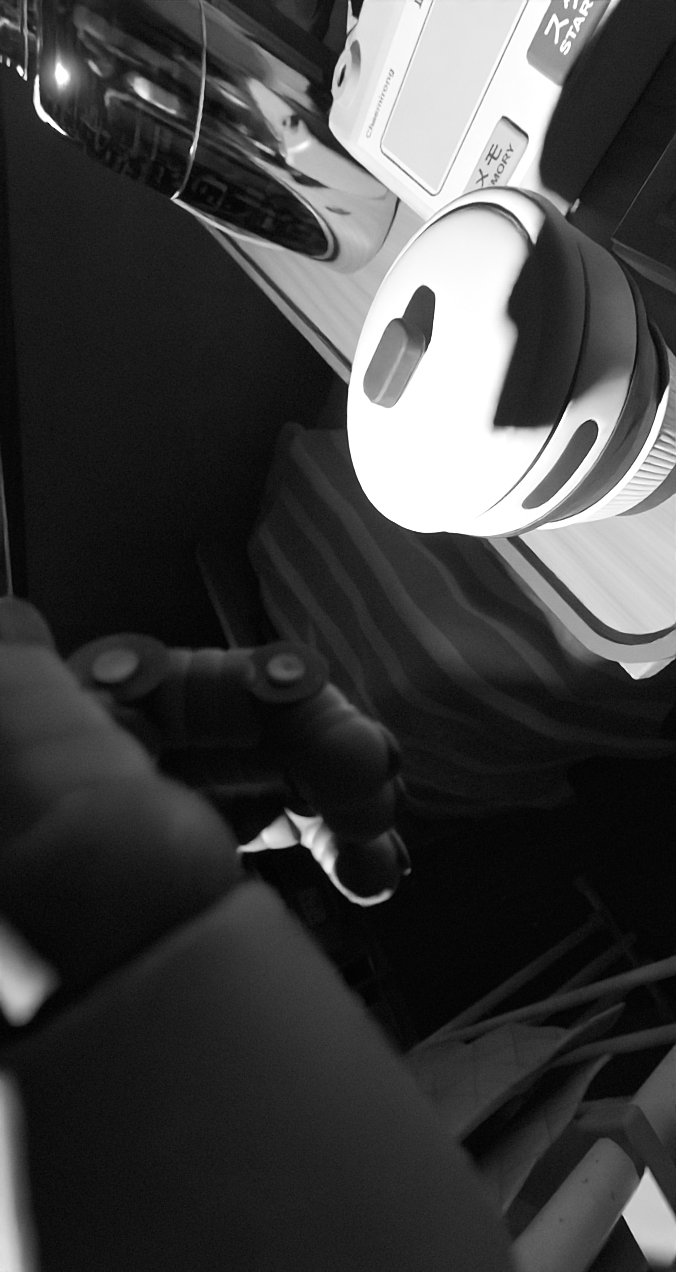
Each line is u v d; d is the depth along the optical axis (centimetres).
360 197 30.0
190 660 6.6
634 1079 101.6
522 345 11.0
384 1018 158.7
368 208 30.5
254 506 130.6
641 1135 21.2
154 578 133.9
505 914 126.4
